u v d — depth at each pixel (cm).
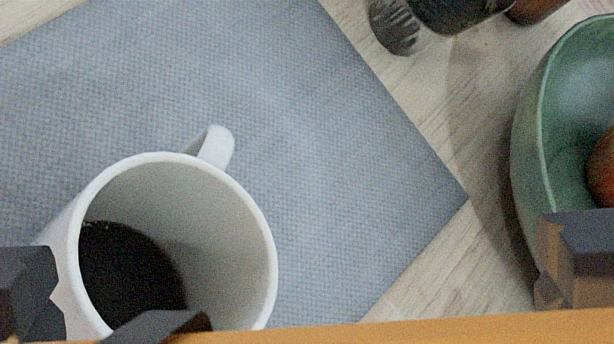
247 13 50.7
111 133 43.5
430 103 57.0
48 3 44.8
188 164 33.9
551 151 60.3
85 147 42.5
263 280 34.4
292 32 52.0
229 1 50.3
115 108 44.1
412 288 51.0
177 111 45.9
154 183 35.5
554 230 10.9
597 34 59.8
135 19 46.5
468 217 55.3
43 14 44.4
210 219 36.7
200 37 48.3
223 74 48.3
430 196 53.4
